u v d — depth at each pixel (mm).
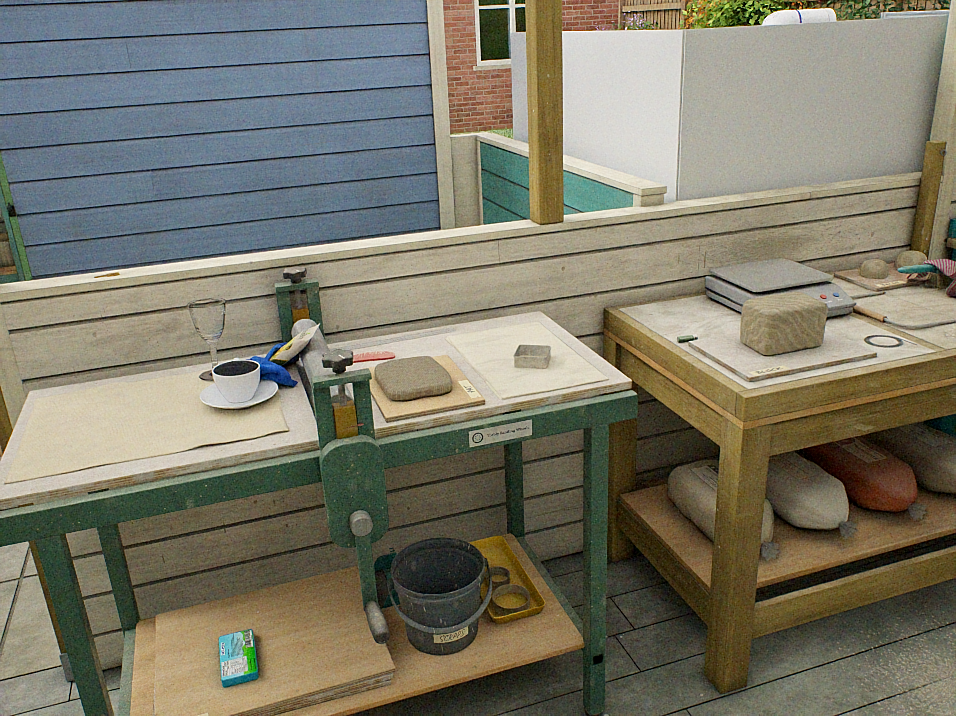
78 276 1895
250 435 1543
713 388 1830
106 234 3221
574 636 1935
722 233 2348
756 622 1990
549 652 1890
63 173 3102
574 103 2930
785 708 1968
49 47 2953
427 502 2329
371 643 1892
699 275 2365
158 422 1618
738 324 2117
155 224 3266
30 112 3007
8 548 2747
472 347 1908
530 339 1941
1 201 5317
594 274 2254
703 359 1915
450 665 1866
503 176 3319
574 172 2684
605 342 2317
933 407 1935
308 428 1565
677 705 1991
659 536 2236
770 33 2315
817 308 1875
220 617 2001
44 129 3034
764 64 2342
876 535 2192
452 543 1999
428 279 2105
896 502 2229
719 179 2421
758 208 2352
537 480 2425
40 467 1467
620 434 2368
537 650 1897
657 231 2272
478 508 2397
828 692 2007
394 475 2266
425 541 1998
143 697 1818
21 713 2068
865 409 1866
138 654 1946
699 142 2359
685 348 1983
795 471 2285
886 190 2479
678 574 2156
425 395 1638
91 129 3082
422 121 3465
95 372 1919
